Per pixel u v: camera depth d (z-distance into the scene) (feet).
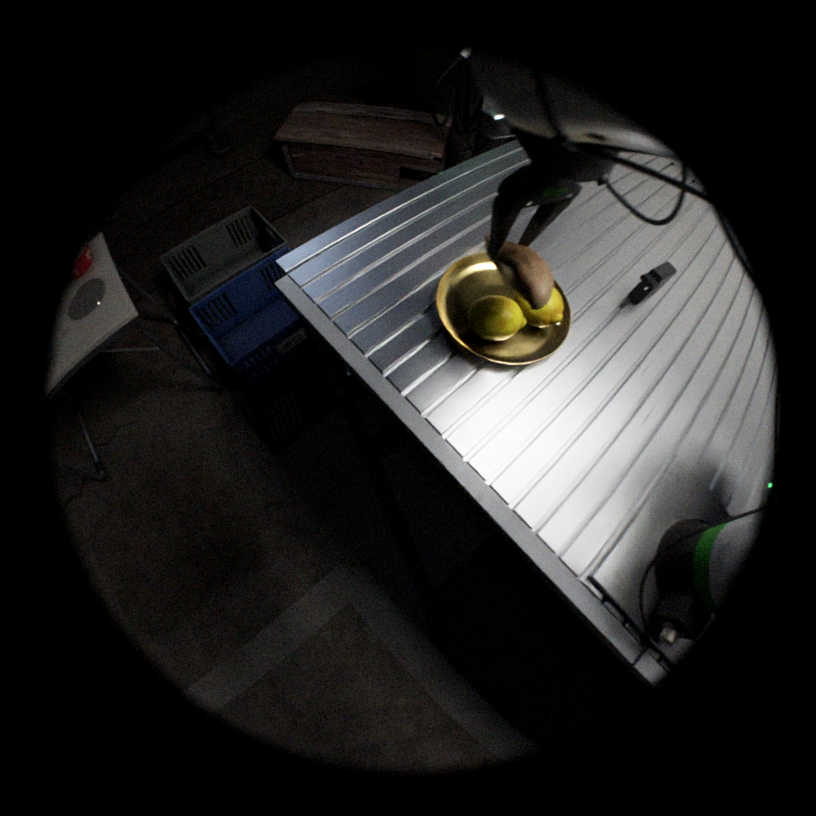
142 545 3.490
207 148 6.291
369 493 3.883
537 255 1.317
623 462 1.639
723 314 2.080
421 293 1.951
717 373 1.931
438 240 2.118
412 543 3.709
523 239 1.489
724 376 1.880
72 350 2.370
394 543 3.699
